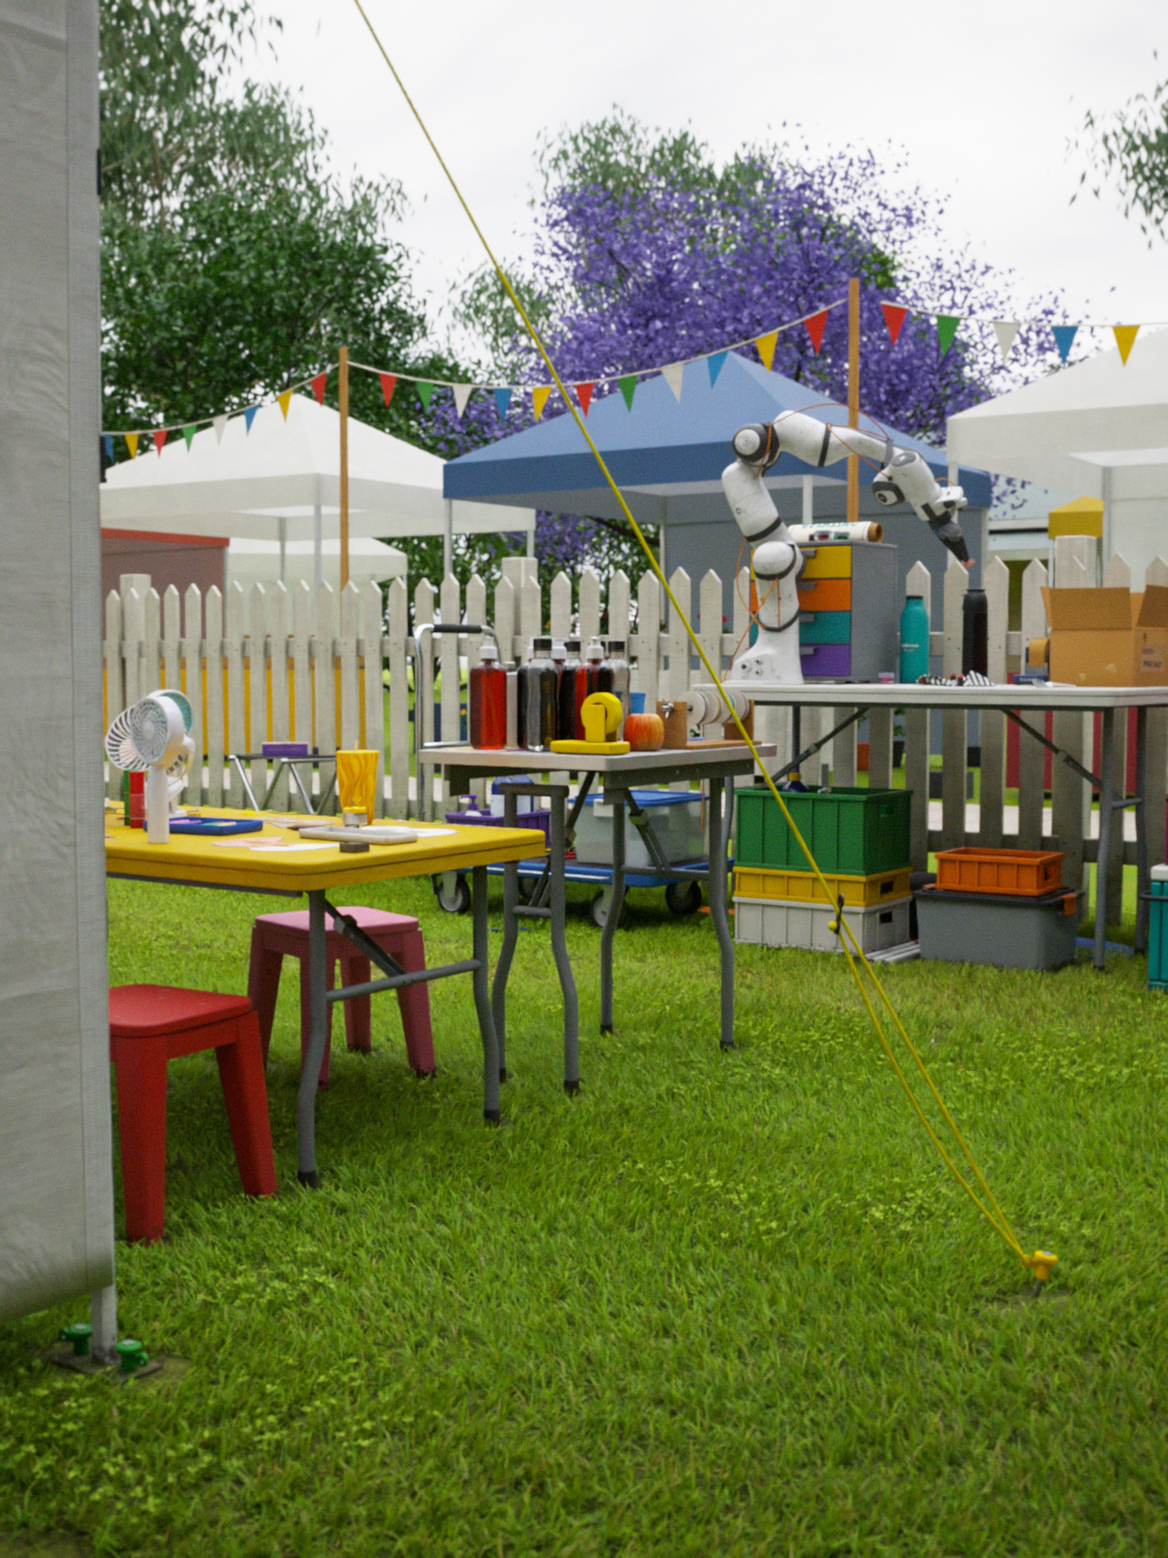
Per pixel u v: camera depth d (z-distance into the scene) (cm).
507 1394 186.9
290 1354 197.5
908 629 506.1
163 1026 240.0
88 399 187.0
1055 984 417.6
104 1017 192.3
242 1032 253.9
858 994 416.2
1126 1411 182.3
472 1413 185.2
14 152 177.7
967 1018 387.2
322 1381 193.3
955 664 517.8
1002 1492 164.9
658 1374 194.3
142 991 261.3
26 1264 184.8
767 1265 227.1
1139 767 462.5
